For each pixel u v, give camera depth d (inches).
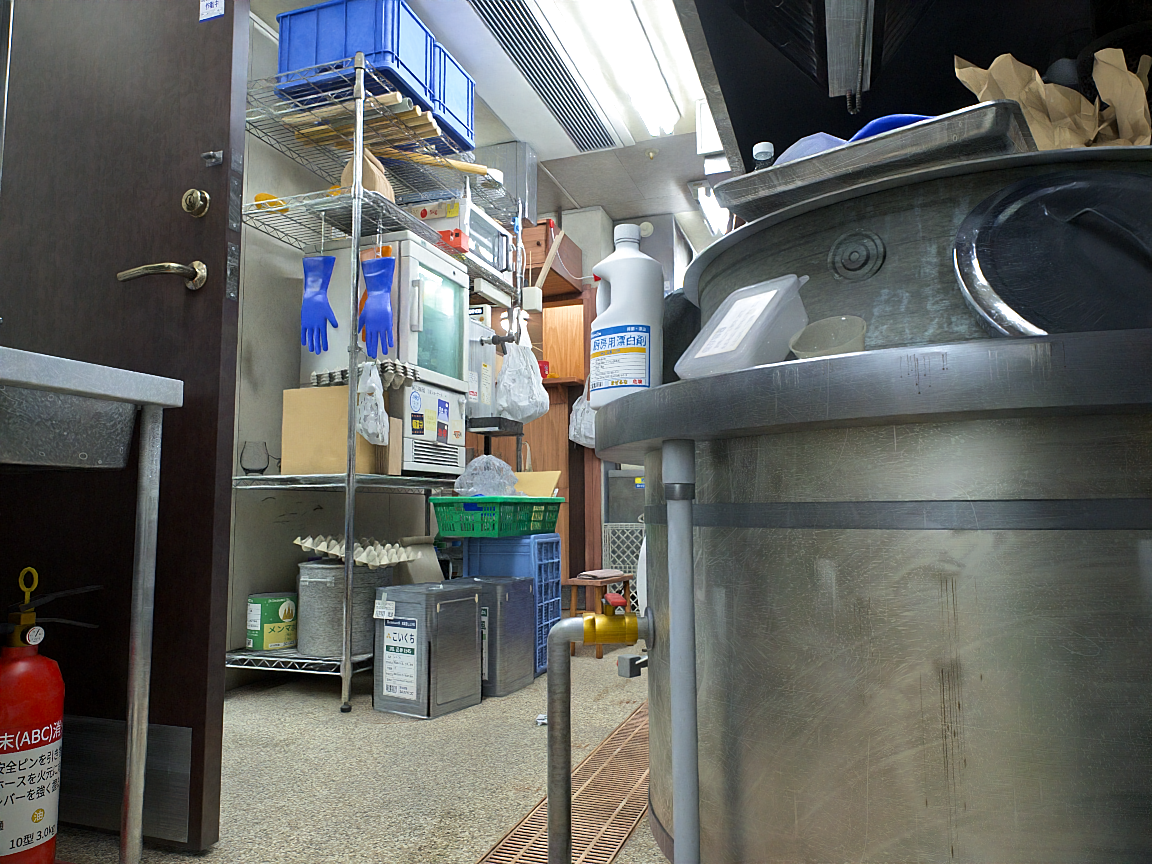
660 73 121.34
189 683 51.91
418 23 104.68
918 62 119.02
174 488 53.92
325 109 101.02
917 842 29.84
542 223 156.88
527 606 100.27
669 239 179.61
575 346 216.00
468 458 182.27
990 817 28.71
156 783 51.99
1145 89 44.82
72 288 59.16
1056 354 26.54
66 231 59.97
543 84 125.05
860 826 31.12
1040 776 28.23
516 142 144.03
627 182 163.14
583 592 169.72
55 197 60.74
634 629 44.71
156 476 48.93
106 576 55.27
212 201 55.22
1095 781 27.70
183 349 54.84
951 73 122.12
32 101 62.71
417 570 105.66
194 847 50.52
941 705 29.79
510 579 102.30
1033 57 107.99
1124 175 31.70
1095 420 28.81
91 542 56.06
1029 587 28.90
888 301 35.00
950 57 117.76
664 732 42.20
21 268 61.29
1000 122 30.96
